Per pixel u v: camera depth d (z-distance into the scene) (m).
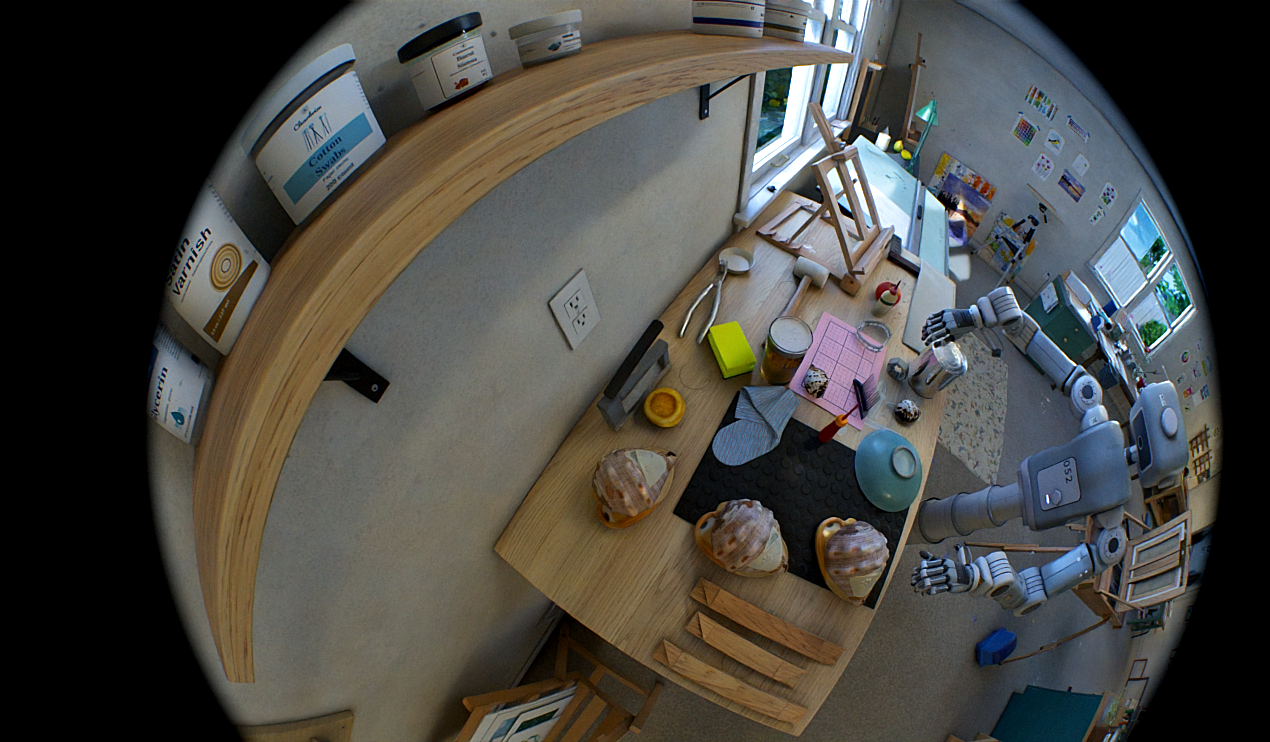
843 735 1.040
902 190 1.058
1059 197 1.028
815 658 0.460
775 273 0.762
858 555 0.452
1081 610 1.004
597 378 0.620
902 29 0.804
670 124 0.357
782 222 0.840
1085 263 1.202
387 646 0.321
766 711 0.429
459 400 0.335
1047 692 0.643
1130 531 1.092
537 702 0.683
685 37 0.152
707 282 0.749
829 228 0.839
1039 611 1.111
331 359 0.055
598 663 1.076
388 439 0.255
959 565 0.347
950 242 2.211
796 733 0.422
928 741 0.939
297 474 0.153
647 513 0.561
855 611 0.502
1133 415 0.176
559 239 0.343
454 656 0.547
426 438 0.308
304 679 0.134
